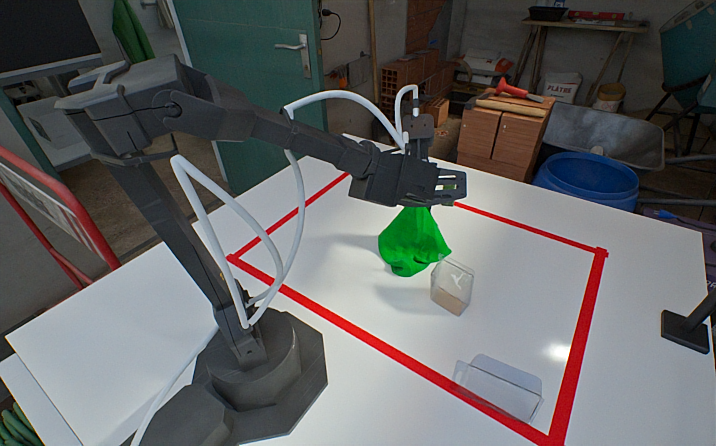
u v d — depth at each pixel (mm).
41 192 957
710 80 1712
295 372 511
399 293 664
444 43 3604
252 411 492
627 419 481
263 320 524
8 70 2058
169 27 3270
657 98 3282
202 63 1900
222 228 831
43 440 480
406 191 423
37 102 2663
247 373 459
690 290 653
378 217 851
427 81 3133
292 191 950
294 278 700
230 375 458
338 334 597
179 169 264
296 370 511
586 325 599
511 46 3718
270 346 490
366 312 631
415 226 691
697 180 2490
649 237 771
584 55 3414
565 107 2073
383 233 737
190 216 2290
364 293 666
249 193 947
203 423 438
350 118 2625
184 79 274
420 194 441
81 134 255
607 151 2011
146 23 3213
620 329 592
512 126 1396
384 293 665
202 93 318
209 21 1704
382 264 725
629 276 684
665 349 561
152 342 593
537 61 3659
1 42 1997
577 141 2077
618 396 505
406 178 419
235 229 827
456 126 3318
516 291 661
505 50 3769
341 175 1010
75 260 1776
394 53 2844
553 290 661
